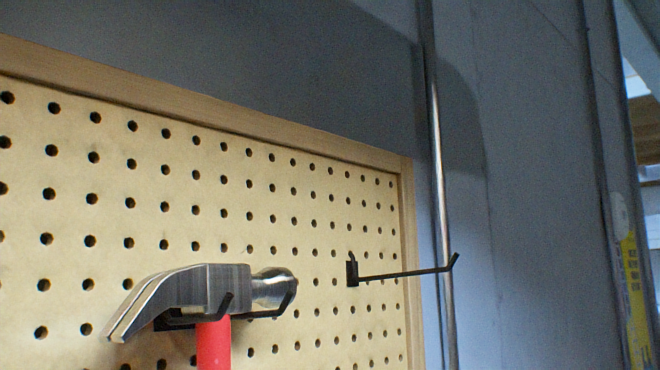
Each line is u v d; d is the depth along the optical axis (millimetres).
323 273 490
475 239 796
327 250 499
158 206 370
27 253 302
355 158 541
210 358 334
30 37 346
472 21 908
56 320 309
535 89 1111
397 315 570
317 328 473
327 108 571
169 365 359
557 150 1165
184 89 393
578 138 1308
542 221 1029
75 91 335
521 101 1036
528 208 982
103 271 334
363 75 632
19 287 297
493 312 807
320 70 572
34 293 302
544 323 961
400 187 603
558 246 1079
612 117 1634
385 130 652
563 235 1113
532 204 1001
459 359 709
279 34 530
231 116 424
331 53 591
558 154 1167
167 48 426
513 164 957
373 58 654
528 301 919
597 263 1277
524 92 1056
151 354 351
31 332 298
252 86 492
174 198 381
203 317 318
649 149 4902
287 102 525
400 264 588
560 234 1099
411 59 726
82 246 327
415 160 696
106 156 347
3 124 302
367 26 655
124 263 345
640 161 5475
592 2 1654
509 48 1028
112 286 337
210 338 336
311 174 497
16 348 291
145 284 319
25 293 299
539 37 1184
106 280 335
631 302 1471
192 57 444
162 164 378
